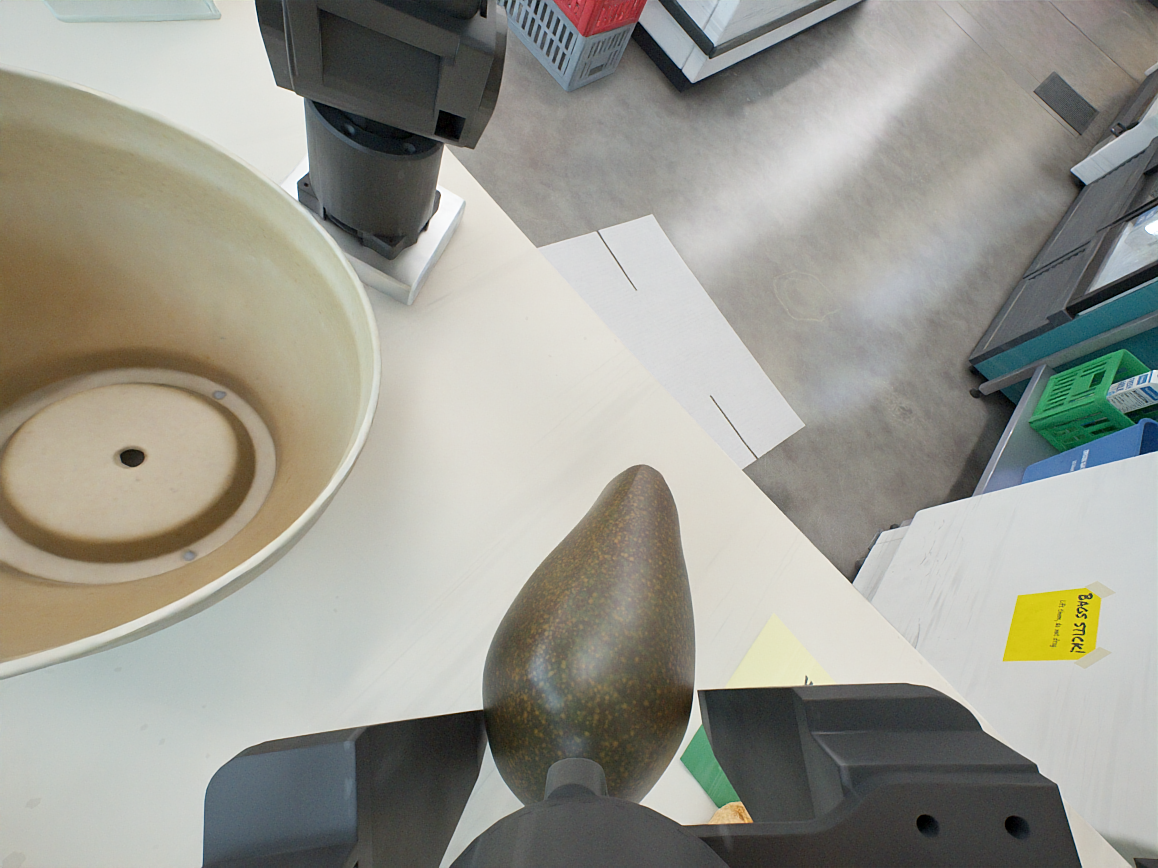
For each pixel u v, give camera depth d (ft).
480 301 1.070
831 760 0.316
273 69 0.716
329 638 0.755
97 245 0.681
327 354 0.705
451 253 1.089
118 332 0.745
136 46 1.008
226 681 0.701
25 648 0.518
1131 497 3.223
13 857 0.601
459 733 0.517
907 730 0.341
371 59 0.626
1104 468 3.546
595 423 1.057
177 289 0.731
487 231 1.146
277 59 0.691
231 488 0.746
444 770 0.481
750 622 1.010
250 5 1.138
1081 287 6.413
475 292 1.074
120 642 0.424
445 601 0.826
